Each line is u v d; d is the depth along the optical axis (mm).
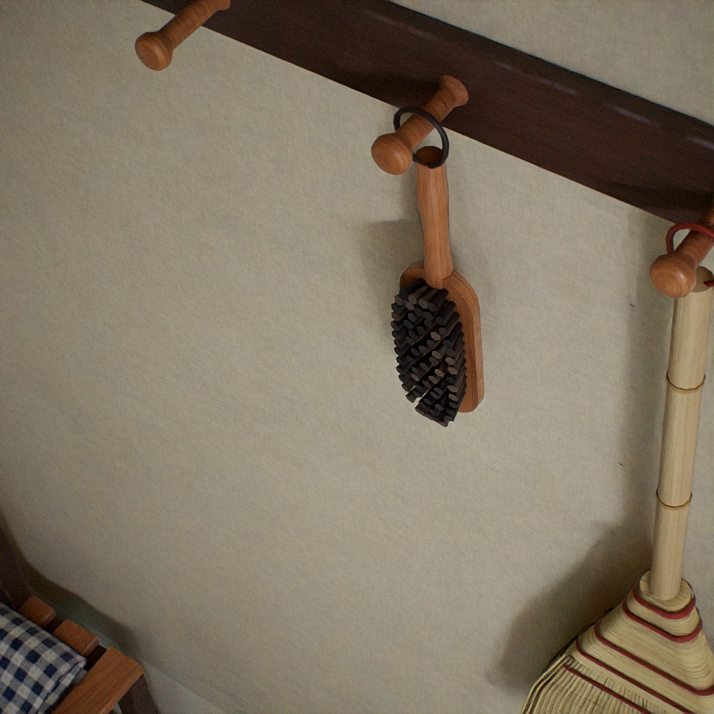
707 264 968
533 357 1144
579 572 1311
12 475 2001
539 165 973
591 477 1204
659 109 898
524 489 1275
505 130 970
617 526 1229
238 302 1351
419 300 1054
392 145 933
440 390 1114
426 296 1054
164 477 1707
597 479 1201
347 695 1816
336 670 1784
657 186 923
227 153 1205
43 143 1369
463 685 1604
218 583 1823
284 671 1887
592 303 1061
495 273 1103
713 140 879
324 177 1150
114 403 1654
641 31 873
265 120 1146
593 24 891
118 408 1657
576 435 1178
